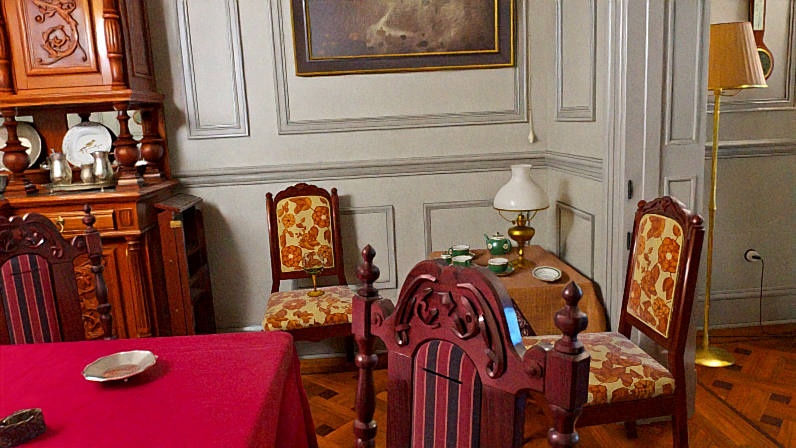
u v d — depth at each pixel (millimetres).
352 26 2854
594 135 2406
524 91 2969
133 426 984
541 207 2510
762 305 3262
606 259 2297
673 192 2156
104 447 921
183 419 1001
